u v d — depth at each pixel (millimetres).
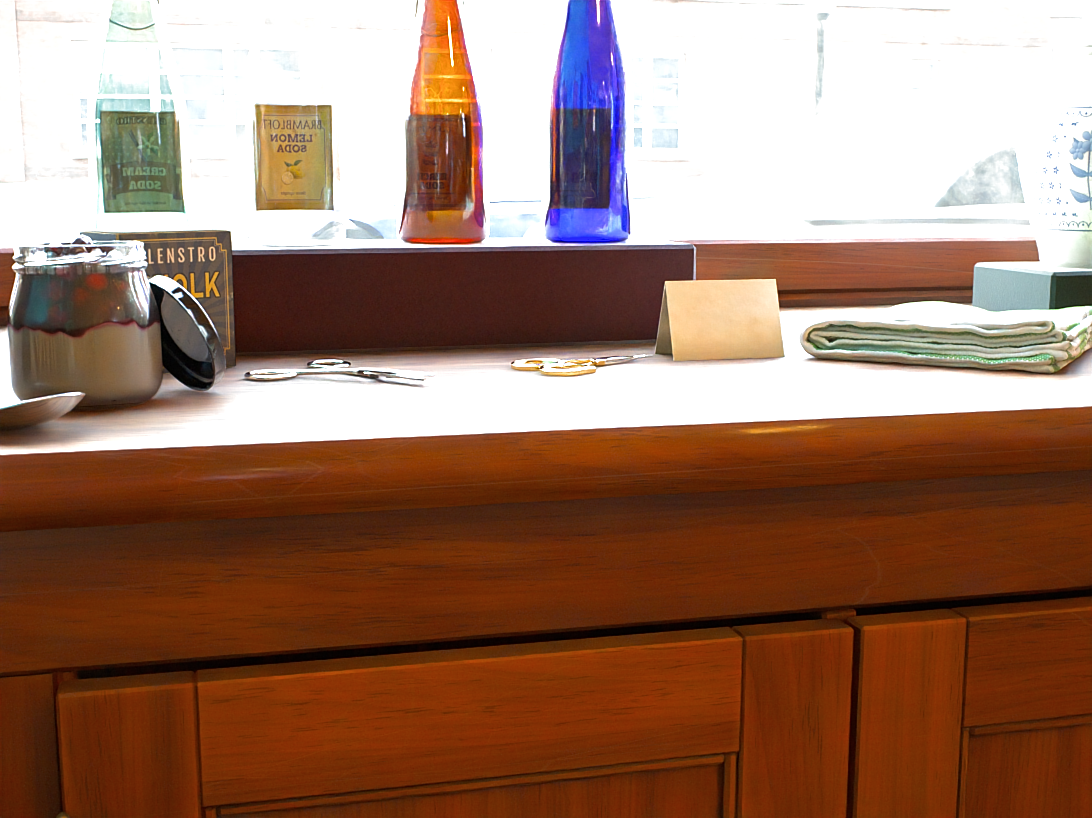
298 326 934
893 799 755
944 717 755
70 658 653
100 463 611
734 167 5156
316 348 940
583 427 670
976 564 764
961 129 4216
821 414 707
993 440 716
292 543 670
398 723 680
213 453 624
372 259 940
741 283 931
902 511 747
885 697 744
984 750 774
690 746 721
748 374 848
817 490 733
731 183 4915
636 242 1023
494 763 695
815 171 4435
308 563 673
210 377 780
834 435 693
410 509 681
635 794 726
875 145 4357
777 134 5358
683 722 717
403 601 688
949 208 4099
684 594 724
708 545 723
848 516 740
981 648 754
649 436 672
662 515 714
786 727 732
